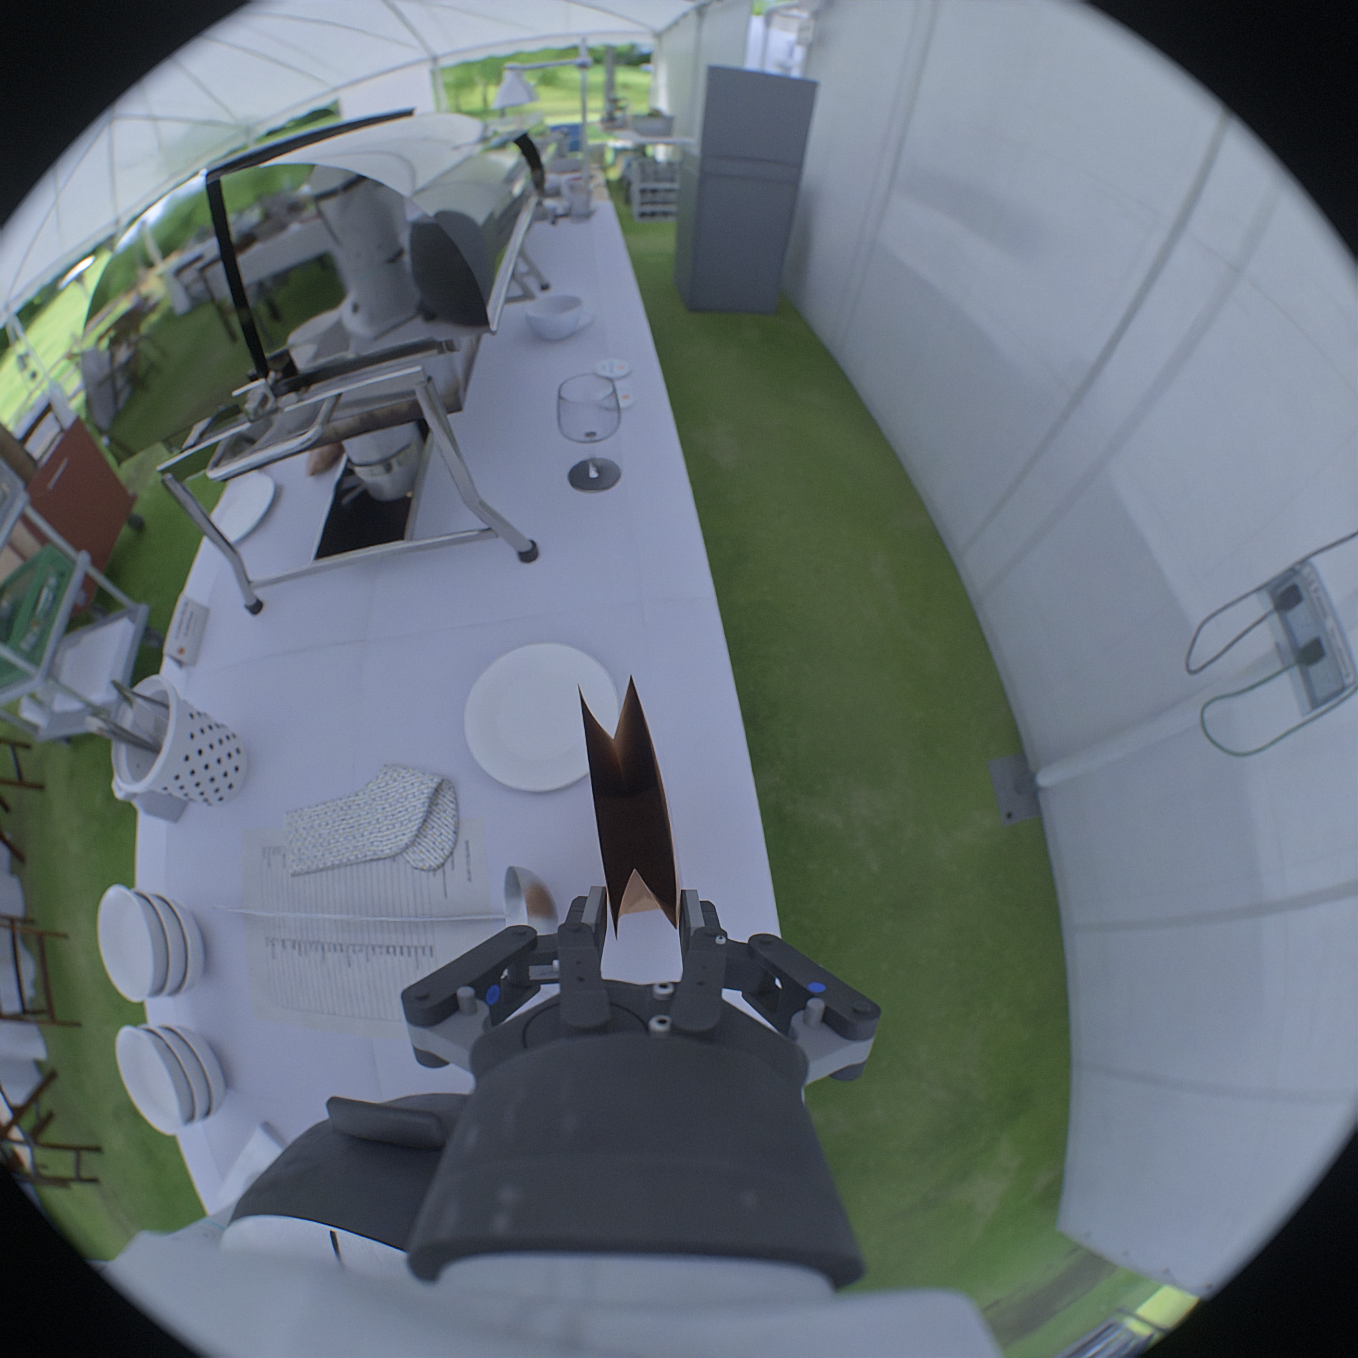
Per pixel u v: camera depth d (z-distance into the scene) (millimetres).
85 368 146
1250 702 510
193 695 456
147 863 369
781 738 1275
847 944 1081
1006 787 1237
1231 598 537
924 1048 968
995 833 1191
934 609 1456
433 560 535
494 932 393
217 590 515
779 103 1003
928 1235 704
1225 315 308
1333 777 297
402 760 446
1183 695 691
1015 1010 986
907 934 1089
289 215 156
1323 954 230
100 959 813
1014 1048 947
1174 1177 326
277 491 585
